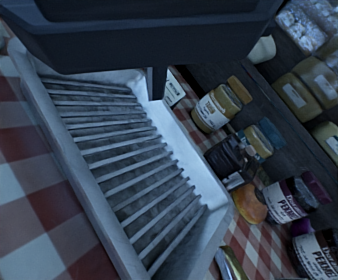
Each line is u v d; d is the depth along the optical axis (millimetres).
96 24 68
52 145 178
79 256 152
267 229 422
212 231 217
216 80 614
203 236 217
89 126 215
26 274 126
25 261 129
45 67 209
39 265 133
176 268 179
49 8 61
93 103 241
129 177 230
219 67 601
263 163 596
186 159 302
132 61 86
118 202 201
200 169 293
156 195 244
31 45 77
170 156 311
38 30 66
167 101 404
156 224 218
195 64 636
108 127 254
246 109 588
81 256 153
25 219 142
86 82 264
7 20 70
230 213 261
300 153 542
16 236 133
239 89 411
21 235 135
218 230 221
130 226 194
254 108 577
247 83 572
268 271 329
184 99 526
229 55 93
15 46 169
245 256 307
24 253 131
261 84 551
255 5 73
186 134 305
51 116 154
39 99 155
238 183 288
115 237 134
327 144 584
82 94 237
